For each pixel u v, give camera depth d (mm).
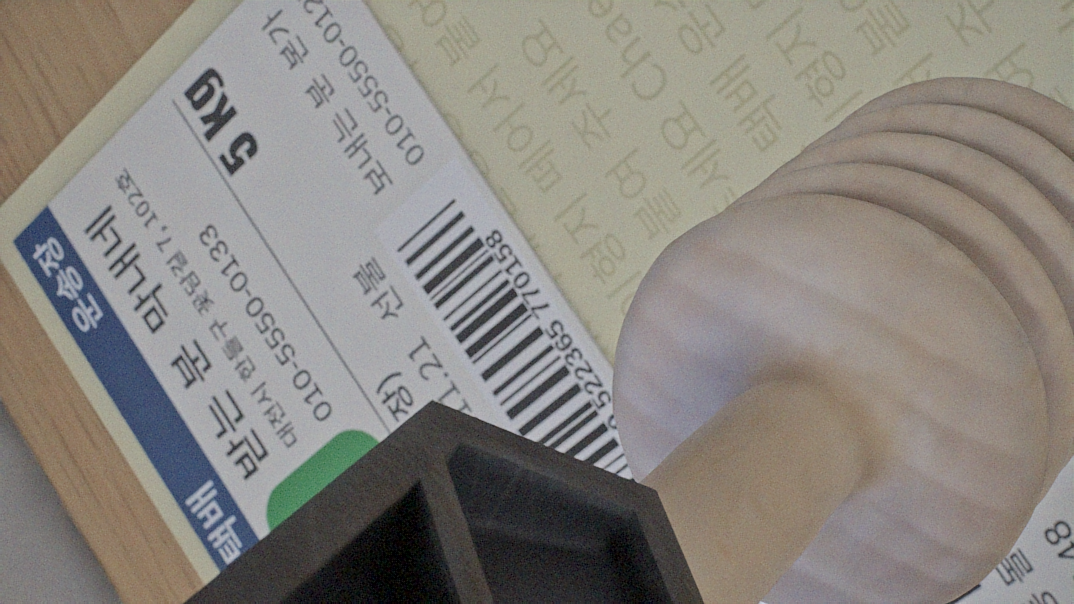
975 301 101
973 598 380
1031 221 111
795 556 96
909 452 104
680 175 396
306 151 435
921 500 104
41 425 486
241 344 451
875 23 372
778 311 104
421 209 424
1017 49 361
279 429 450
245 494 457
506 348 419
